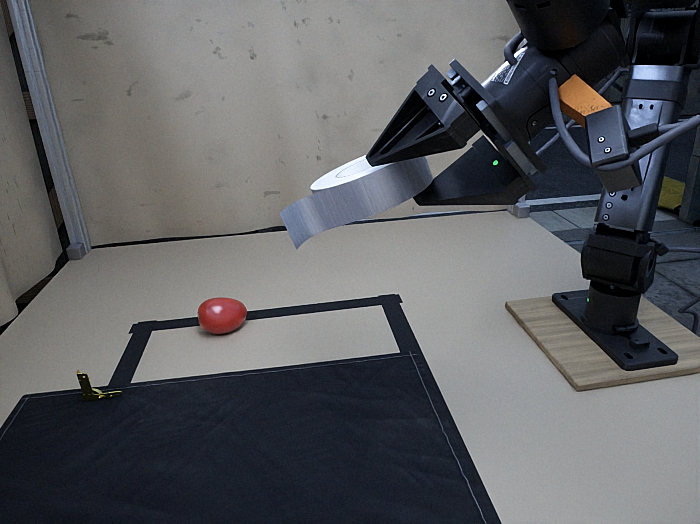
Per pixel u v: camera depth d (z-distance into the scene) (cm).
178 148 105.1
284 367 66.3
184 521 45.1
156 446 54.0
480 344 69.1
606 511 43.9
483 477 48.3
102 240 111.6
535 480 47.5
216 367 67.1
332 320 77.0
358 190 44.7
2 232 85.8
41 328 78.7
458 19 103.2
